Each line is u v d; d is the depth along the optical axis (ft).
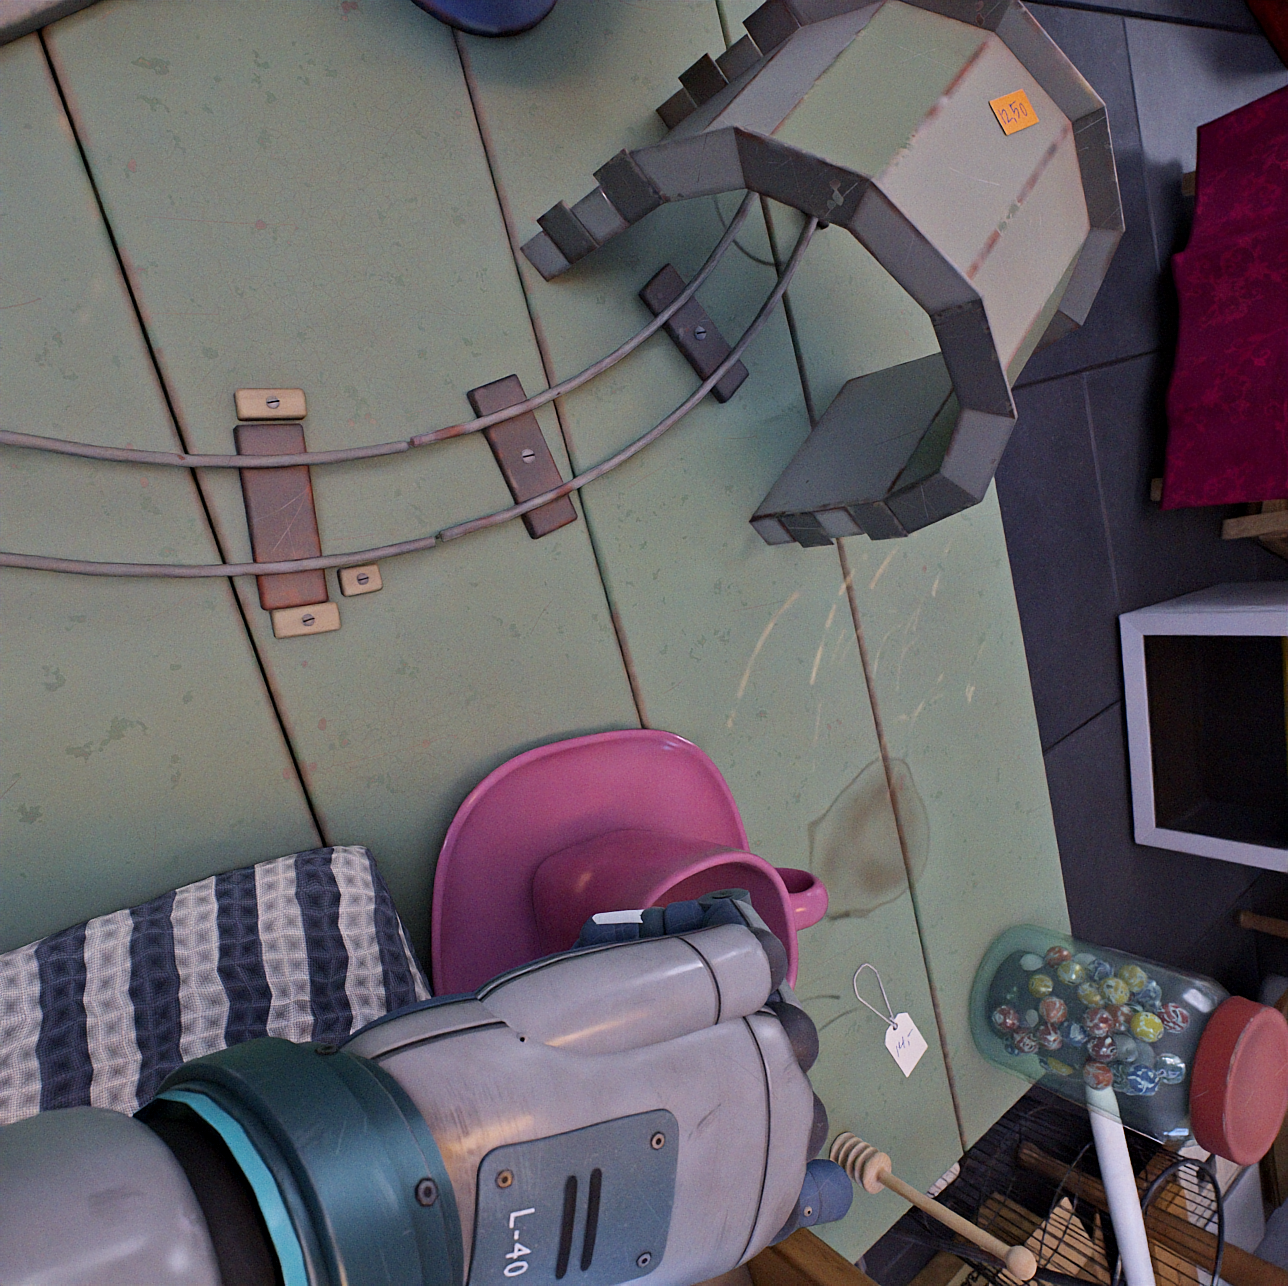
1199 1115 1.370
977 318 0.845
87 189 0.882
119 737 0.912
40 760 0.874
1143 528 5.967
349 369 1.031
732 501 1.352
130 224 0.904
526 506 1.115
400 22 1.052
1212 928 6.722
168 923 0.868
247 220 0.965
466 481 1.115
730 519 1.351
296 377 0.999
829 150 0.862
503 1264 0.496
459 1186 0.485
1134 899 6.036
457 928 1.092
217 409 0.955
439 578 1.099
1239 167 5.588
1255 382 5.223
